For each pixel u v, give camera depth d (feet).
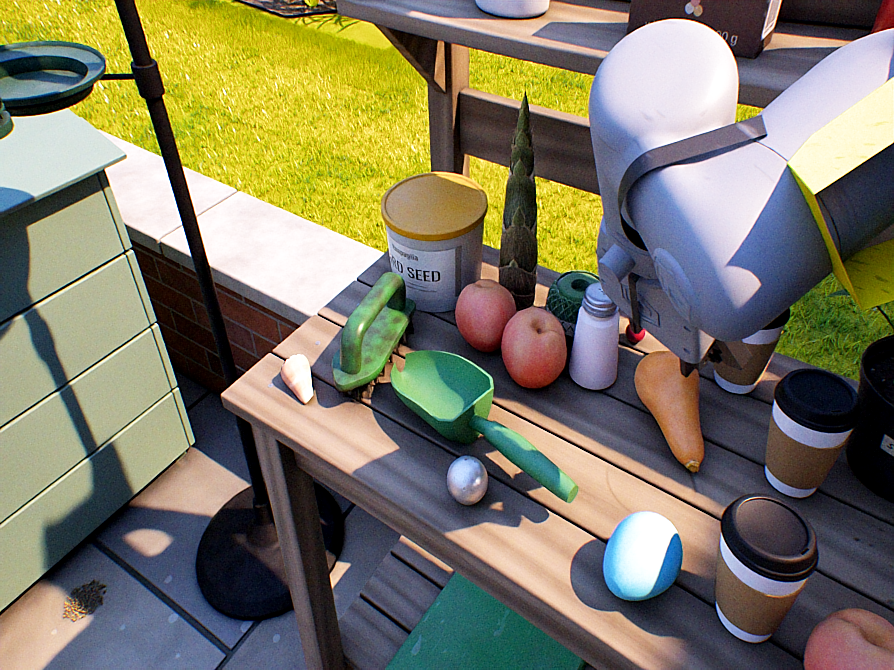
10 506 5.019
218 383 6.688
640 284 1.602
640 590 2.025
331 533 5.497
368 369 2.692
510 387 2.770
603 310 2.546
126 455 5.663
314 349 2.975
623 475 2.448
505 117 3.144
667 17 2.201
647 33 1.258
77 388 5.135
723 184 1.105
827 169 1.011
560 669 3.727
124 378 5.425
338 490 2.881
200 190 6.401
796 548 1.829
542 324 2.673
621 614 2.095
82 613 5.284
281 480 2.996
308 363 2.810
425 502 2.391
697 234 1.098
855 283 1.116
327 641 3.708
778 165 1.086
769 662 2.003
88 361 5.139
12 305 4.604
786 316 2.500
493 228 9.251
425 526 2.347
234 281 5.464
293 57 13.769
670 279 1.165
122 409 5.497
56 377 4.983
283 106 12.081
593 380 2.696
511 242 2.883
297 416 2.700
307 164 10.722
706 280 1.098
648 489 2.405
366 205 9.771
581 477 2.446
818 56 2.093
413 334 3.022
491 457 2.521
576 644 2.367
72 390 5.109
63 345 4.951
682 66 1.208
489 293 2.774
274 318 5.543
